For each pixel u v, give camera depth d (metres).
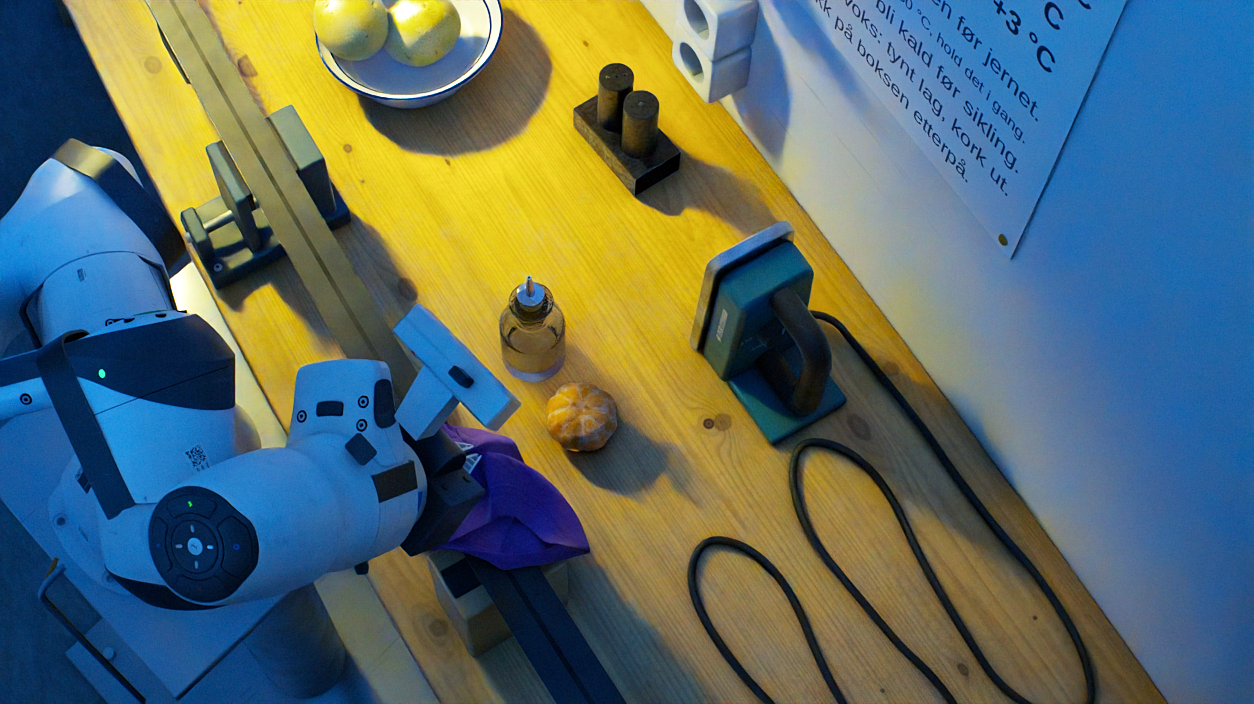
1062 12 0.954
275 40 1.526
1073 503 1.256
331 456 0.972
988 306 1.234
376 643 2.138
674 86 1.516
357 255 1.419
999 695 1.255
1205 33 0.844
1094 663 1.269
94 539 1.400
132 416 0.936
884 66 1.192
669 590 1.288
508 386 1.366
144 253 1.180
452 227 1.435
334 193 1.424
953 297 1.281
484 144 1.478
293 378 1.361
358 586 2.174
